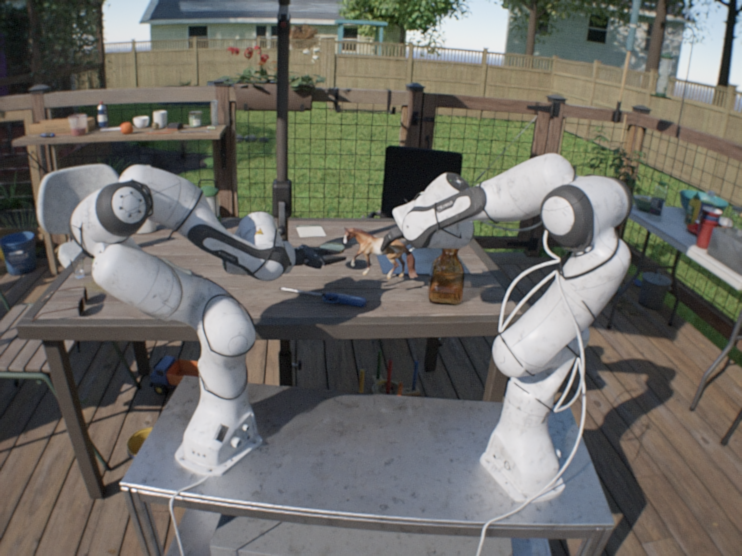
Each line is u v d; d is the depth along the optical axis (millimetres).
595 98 12007
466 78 13998
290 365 1991
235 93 3054
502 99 3447
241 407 1229
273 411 1392
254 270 1203
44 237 3440
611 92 11306
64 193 2624
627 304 3294
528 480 1146
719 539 1618
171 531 1608
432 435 1341
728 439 2062
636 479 1915
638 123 3615
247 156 8393
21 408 2063
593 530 1090
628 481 1906
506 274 3676
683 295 3196
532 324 1056
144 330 1375
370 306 1544
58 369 1443
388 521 1099
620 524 1712
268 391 1469
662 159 9664
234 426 1208
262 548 1315
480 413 1430
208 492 1119
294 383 2404
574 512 1112
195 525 1474
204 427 1188
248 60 18861
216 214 2006
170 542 1568
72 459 1841
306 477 1185
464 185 1267
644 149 10236
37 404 2103
